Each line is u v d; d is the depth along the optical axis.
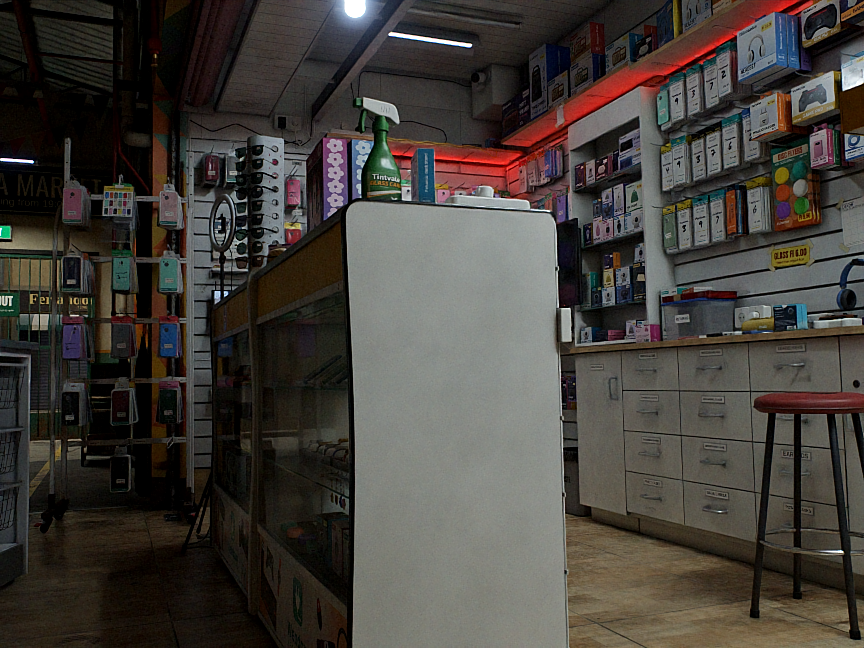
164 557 3.366
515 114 5.039
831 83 2.910
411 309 1.548
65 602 2.697
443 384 1.561
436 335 1.563
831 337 2.635
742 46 3.247
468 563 1.554
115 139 4.854
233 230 3.663
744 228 3.437
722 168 3.539
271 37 3.881
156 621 2.461
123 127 5.166
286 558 2.035
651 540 3.514
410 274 1.552
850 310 3.006
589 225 4.377
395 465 1.514
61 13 7.381
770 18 3.111
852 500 2.556
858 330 2.518
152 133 4.779
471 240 1.605
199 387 4.762
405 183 5.135
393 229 1.546
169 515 4.361
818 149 2.957
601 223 4.274
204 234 4.847
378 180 1.588
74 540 3.775
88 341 4.265
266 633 2.322
